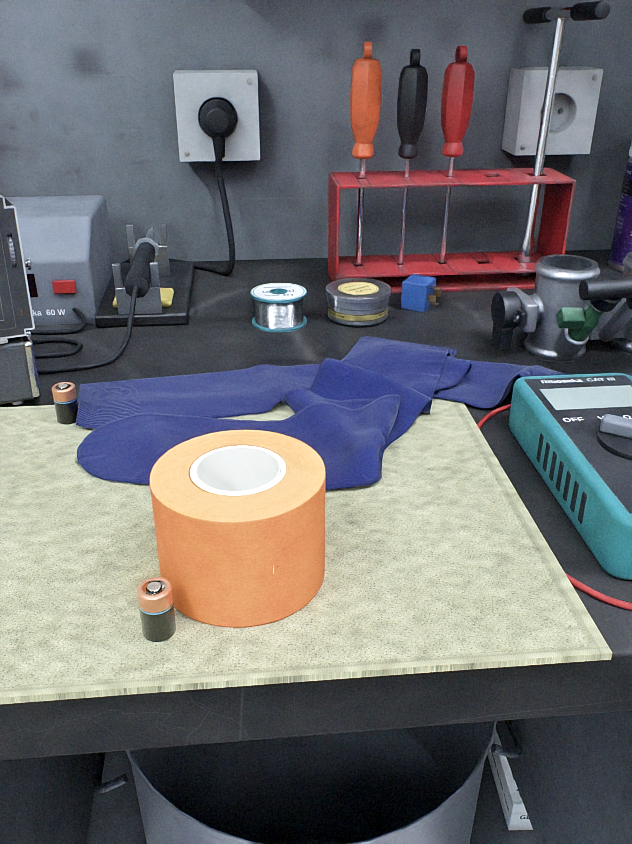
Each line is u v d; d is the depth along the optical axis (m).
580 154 0.901
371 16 0.814
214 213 0.893
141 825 1.074
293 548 0.358
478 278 0.838
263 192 0.887
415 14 0.817
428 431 0.537
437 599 0.386
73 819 0.721
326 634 0.364
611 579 0.406
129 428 0.532
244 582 0.355
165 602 0.351
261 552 0.349
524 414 0.513
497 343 0.654
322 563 0.389
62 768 0.689
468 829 0.686
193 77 0.783
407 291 0.754
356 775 0.988
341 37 0.820
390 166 0.887
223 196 0.822
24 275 0.540
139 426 0.532
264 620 0.368
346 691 0.354
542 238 0.852
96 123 0.837
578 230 0.944
